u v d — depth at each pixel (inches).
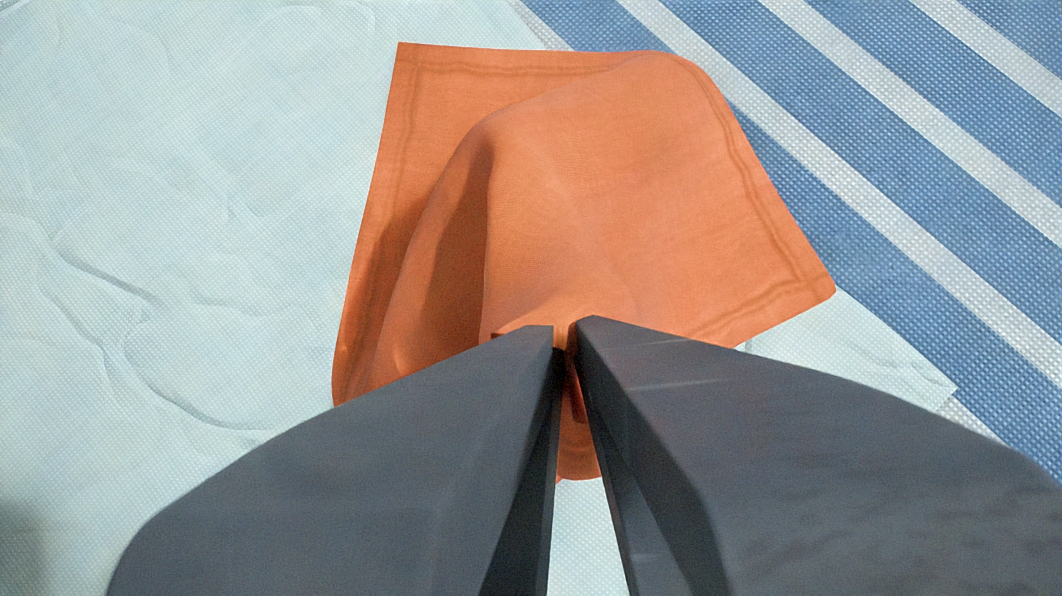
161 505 7.28
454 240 5.73
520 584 2.93
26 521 7.37
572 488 6.94
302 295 7.62
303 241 7.74
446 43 8.07
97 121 8.29
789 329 7.05
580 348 3.91
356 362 7.24
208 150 8.08
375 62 8.12
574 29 8.04
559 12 8.10
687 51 7.85
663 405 2.18
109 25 8.54
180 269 7.81
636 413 2.23
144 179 8.08
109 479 7.39
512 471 2.44
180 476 7.33
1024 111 7.36
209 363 7.55
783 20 7.82
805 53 7.72
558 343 3.85
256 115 8.12
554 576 6.78
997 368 6.86
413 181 7.72
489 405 2.39
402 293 5.91
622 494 3.22
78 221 8.04
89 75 8.42
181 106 8.23
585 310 4.04
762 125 7.59
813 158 7.47
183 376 7.55
